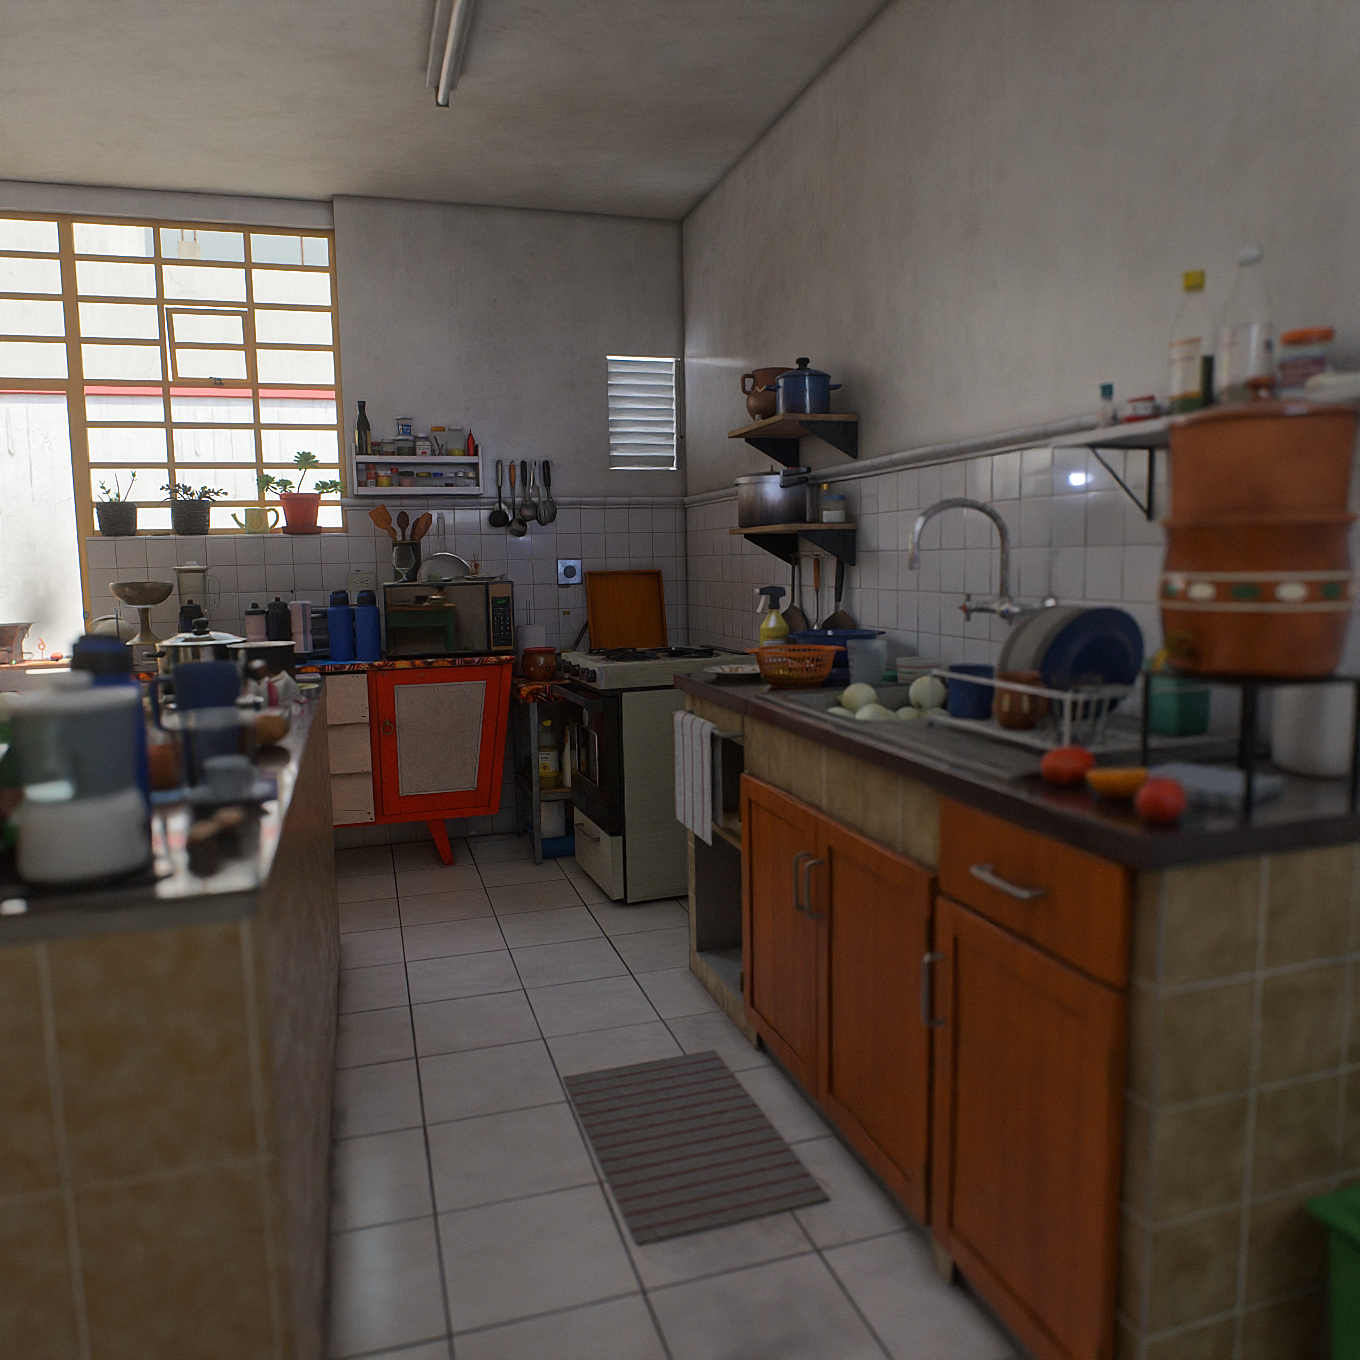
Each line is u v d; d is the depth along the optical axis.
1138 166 1.895
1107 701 1.663
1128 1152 1.236
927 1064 1.644
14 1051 1.047
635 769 3.480
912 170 2.651
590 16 2.760
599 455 4.480
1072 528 2.120
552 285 4.347
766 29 2.848
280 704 2.408
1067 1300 1.333
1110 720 1.791
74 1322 1.090
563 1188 1.944
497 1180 1.972
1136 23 1.877
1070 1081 1.308
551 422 4.404
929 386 2.631
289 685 2.430
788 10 2.749
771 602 2.877
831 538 3.028
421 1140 2.114
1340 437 1.229
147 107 3.234
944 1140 1.601
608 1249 1.766
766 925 2.313
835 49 2.969
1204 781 1.337
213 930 1.094
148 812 1.289
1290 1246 1.278
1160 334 1.868
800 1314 1.602
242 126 3.399
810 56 3.009
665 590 4.623
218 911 1.093
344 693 3.776
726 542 4.123
